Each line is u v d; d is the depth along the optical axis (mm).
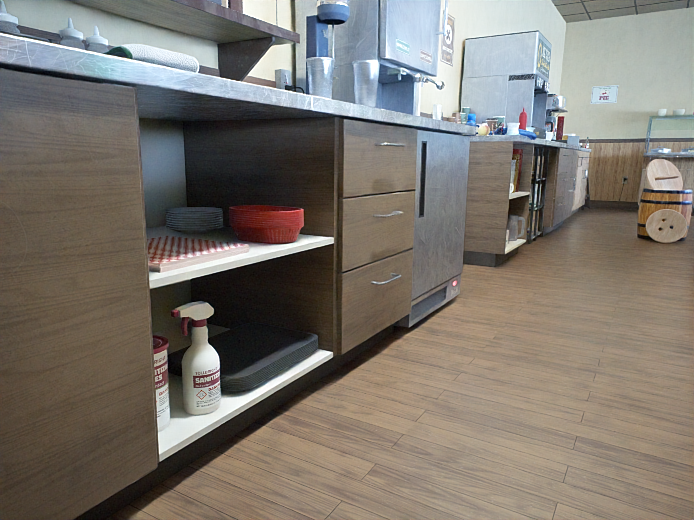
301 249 1498
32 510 876
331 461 1308
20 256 813
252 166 1767
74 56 832
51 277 858
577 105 8385
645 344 2177
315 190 1652
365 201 1756
